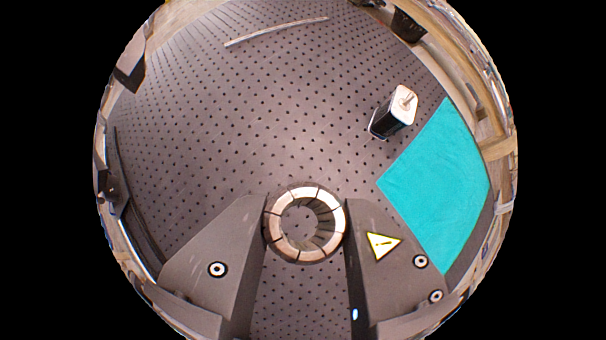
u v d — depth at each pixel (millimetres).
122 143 343
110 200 257
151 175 344
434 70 839
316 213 124
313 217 367
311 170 382
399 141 411
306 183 93
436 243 377
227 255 65
